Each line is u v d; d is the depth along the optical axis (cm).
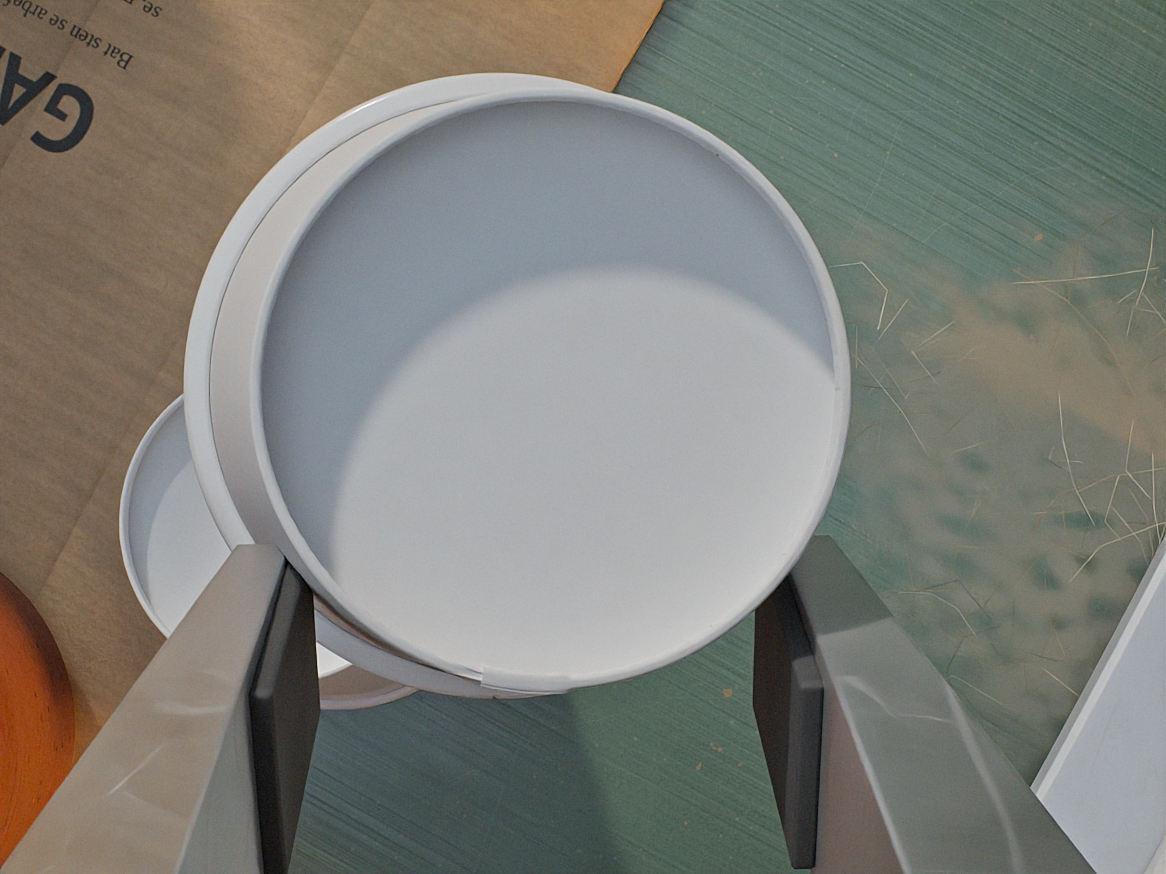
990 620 40.1
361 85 40.3
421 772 40.1
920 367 40.4
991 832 12.9
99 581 39.9
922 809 13.2
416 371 16.3
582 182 16.4
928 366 40.4
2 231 40.3
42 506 40.0
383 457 16.3
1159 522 40.2
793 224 15.9
